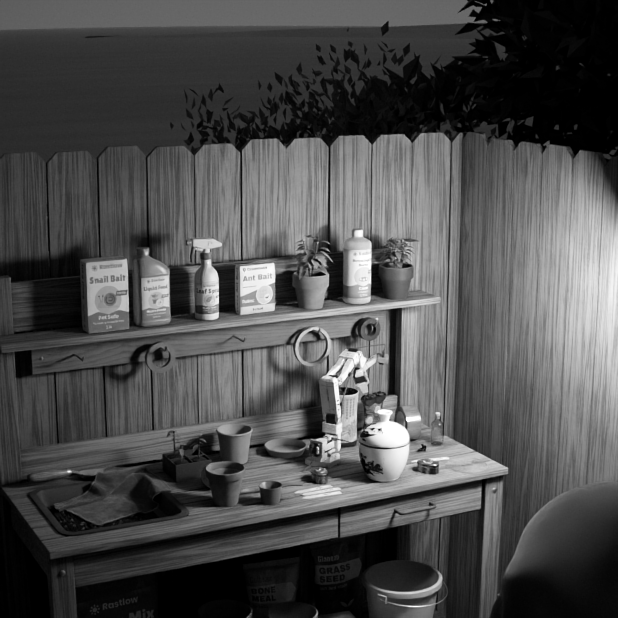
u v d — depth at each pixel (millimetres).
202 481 3549
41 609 3781
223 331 3807
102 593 3485
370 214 4029
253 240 3858
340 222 3985
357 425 4094
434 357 4257
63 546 3146
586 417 3693
